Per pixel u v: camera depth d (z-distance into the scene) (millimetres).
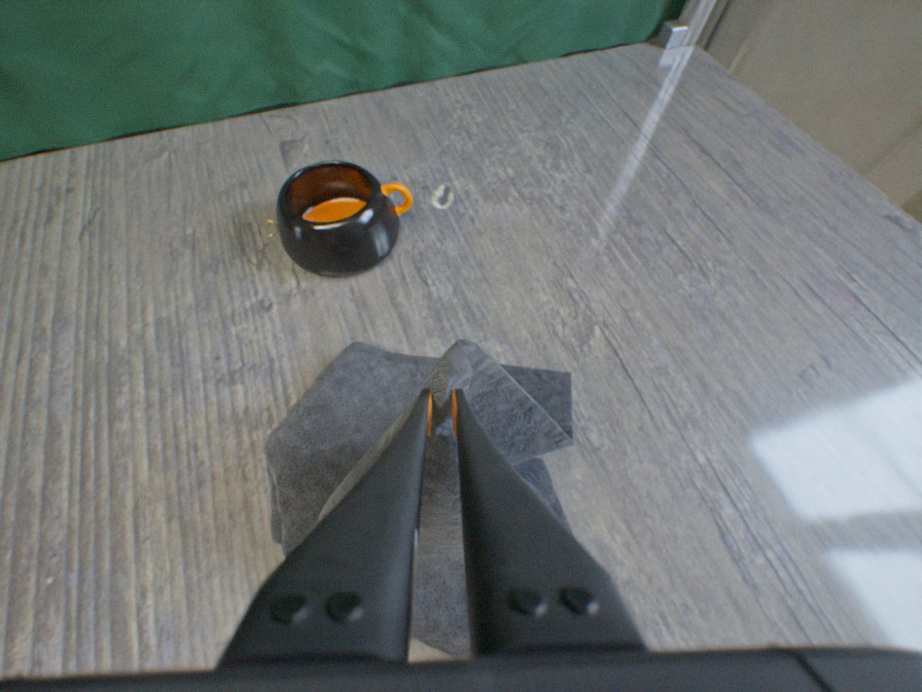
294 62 478
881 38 958
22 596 255
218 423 314
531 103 542
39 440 302
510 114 528
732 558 283
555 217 439
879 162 1026
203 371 335
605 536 287
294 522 258
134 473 294
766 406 341
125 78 433
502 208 443
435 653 250
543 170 476
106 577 262
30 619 250
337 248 348
